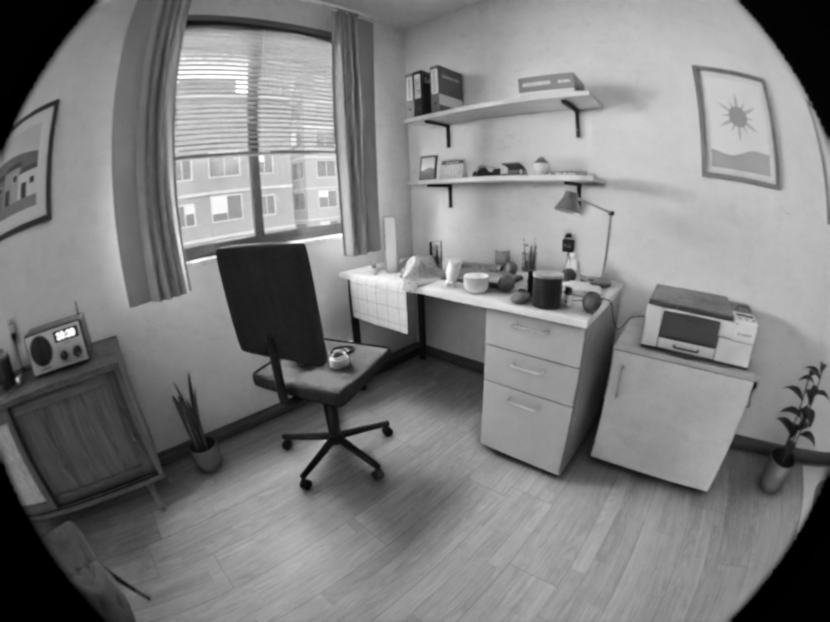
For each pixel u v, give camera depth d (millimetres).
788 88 597
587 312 1146
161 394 1366
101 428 891
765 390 1093
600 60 1298
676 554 813
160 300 1184
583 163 1544
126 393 945
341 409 1964
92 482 837
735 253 1132
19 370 741
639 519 1031
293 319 1064
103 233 1065
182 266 1240
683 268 1332
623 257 1532
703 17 807
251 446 1608
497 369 1401
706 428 1002
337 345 1591
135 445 997
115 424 937
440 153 2113
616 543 955
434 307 2482
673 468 1117
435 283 1614
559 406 1238
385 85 2010
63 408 765
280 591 852
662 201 1328
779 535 561
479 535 1105
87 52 690
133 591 639
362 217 1891
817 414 812
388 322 1733
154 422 1343
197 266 1433
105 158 991
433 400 2034
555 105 1435
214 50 1169
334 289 2052
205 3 1055
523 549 1019
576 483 1295
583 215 1622
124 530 914
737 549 679
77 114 806
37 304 847
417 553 1043
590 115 1439
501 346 1362
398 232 2351
